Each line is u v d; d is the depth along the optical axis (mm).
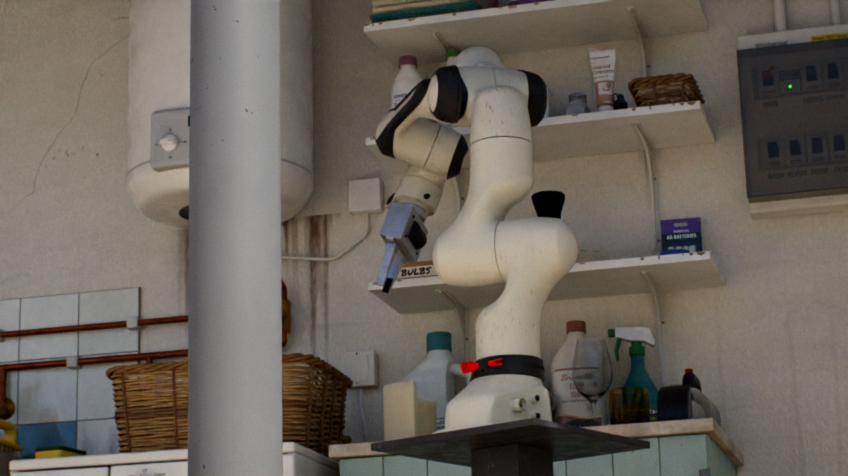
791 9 4316
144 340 4550
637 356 4115
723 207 4250
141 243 4613
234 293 821
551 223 3382
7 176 4757
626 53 4397
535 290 3370
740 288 4197
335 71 4584
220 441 805
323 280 4464
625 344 4236
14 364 4594
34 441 4554
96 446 4508
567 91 4414
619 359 4232
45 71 4800
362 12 4602
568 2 4203
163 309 4556
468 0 4300
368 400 4365
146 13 4298
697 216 4261
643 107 4099
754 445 4107
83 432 4526
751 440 4112
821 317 4134
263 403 814
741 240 4222
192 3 867
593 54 4207
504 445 3300
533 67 4450
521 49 4446
